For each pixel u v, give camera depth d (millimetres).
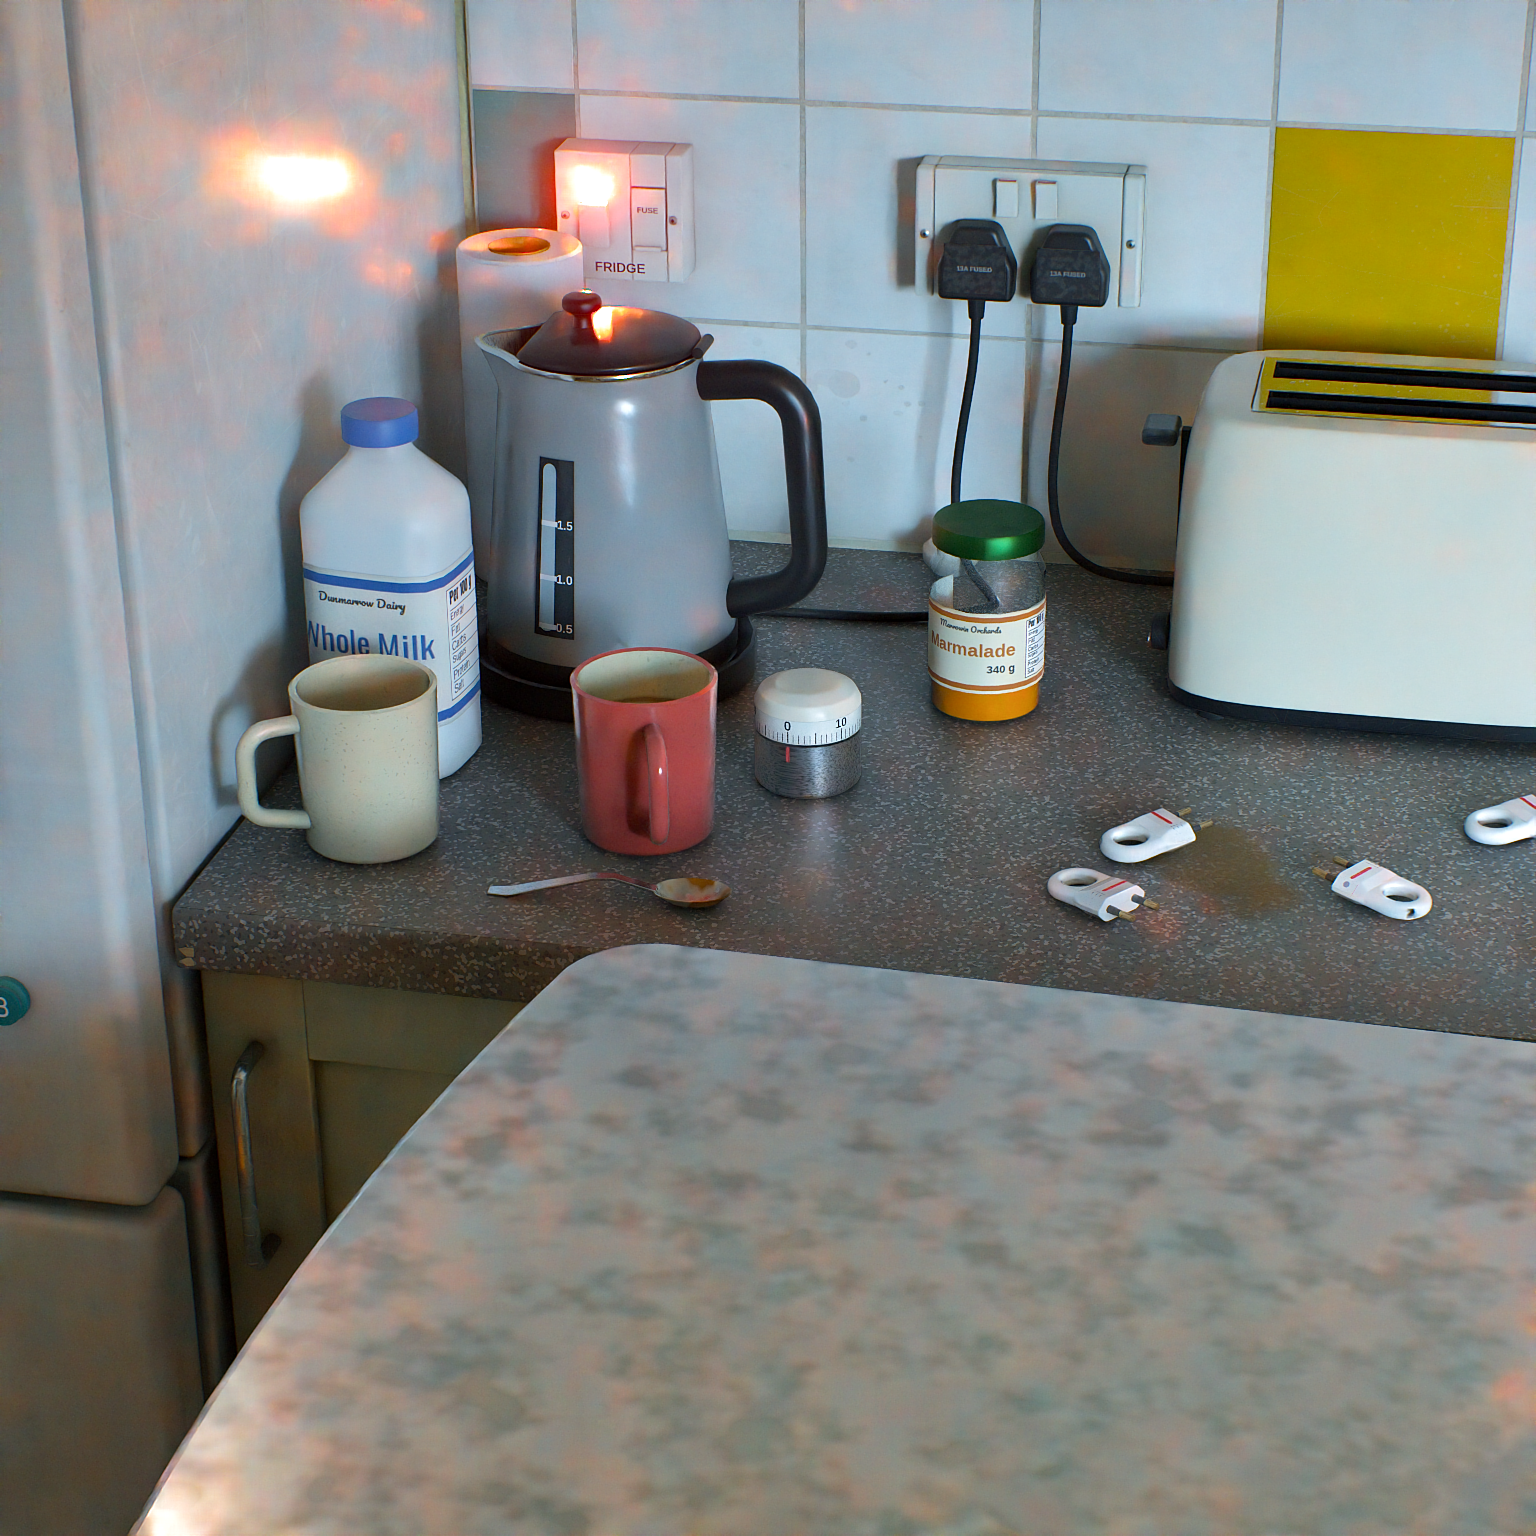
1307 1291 1317
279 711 1916
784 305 2170
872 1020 1519
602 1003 1535
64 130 1555
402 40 2031
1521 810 1823
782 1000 1536
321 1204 1856
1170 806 1862
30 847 1700
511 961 1725
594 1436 1235
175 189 1695
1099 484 2176
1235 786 1885
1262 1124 1433
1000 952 1706
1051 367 2148
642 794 1786
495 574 1992
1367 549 1890
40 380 1582
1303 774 1898
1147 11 2036
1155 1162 1405
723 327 2186
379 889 1777
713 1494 1203
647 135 2140
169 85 1676
